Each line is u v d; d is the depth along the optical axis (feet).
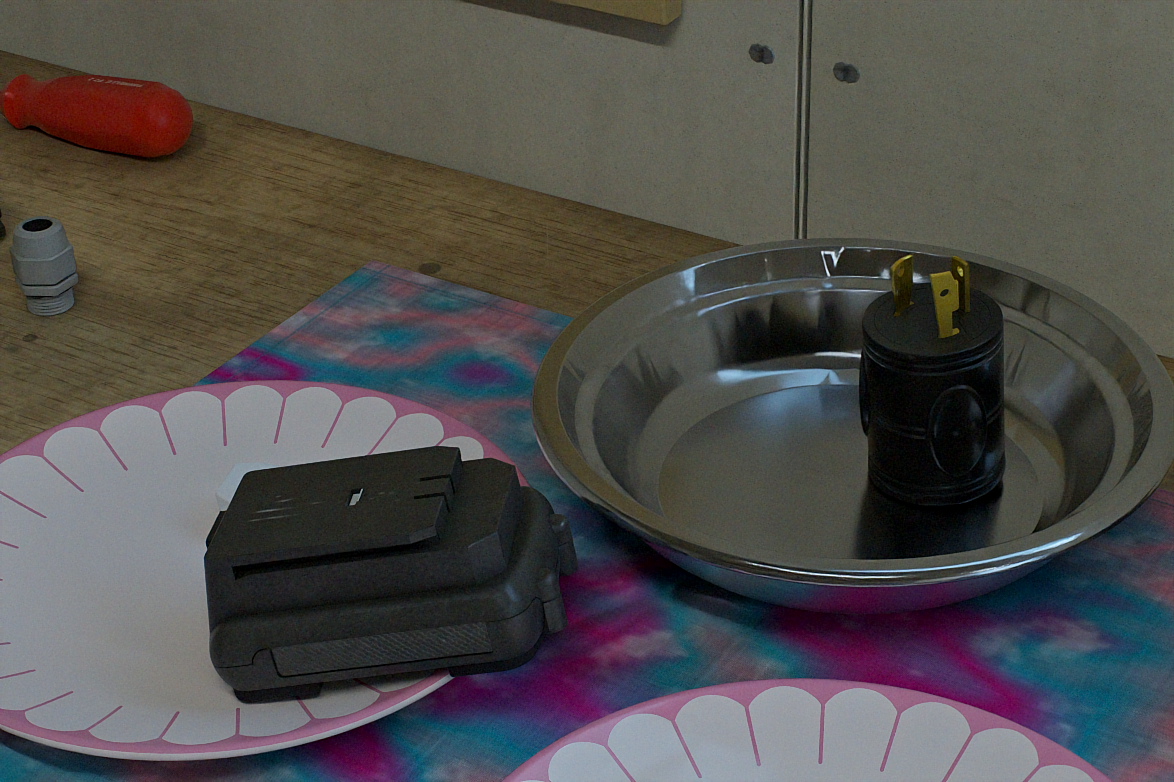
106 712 2.437
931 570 2.423
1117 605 2.644
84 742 2.359
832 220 3.325
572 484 2.584
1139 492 2.535
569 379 2.792
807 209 3.341
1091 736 2.454
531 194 3.559
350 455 2.854
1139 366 2.758
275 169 3.654
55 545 2.722
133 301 3.306
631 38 3.365
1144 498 2.537
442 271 3.359
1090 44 2.980
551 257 3.386
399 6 3.573
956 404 2.679
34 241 3.211
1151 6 2.911
